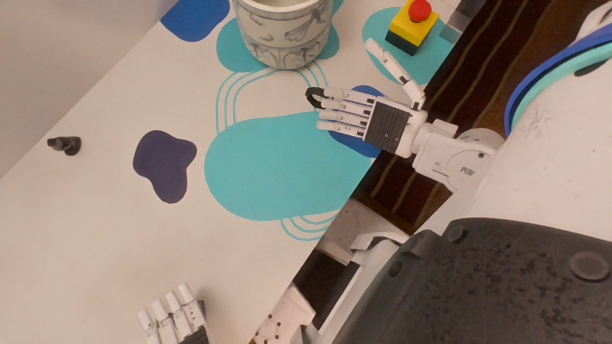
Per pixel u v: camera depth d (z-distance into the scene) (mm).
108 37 579
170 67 626
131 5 581
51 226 546
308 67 629
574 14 1606
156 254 536
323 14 507
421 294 90
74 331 506
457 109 1463
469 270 80
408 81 471
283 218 554
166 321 438
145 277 527
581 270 62
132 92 611
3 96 491
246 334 507
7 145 541
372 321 108
